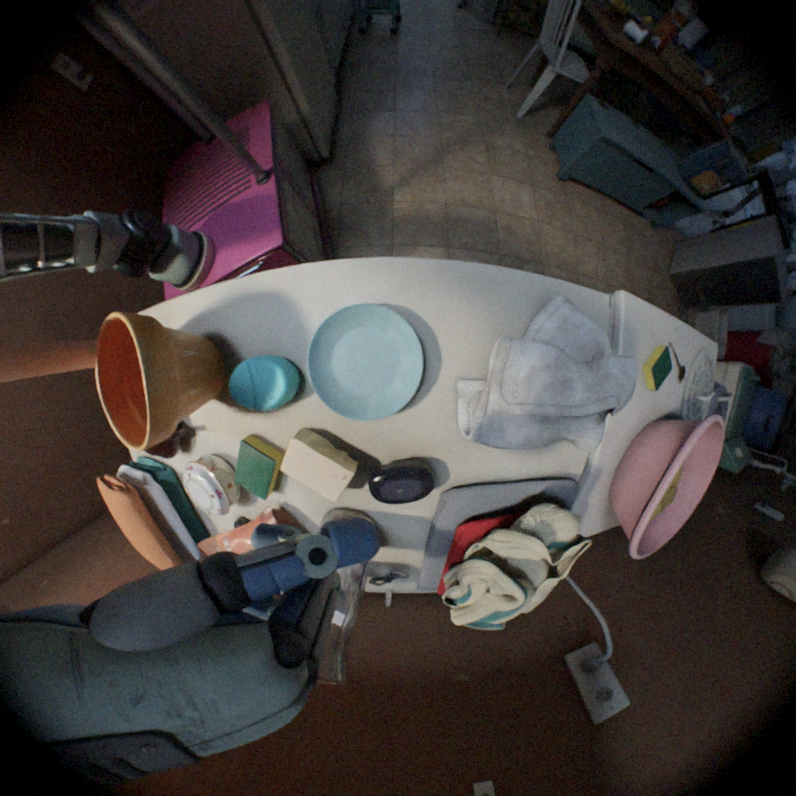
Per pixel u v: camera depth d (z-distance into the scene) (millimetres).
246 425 246
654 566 218
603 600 212
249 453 229
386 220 927
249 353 225
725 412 295
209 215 382
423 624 262
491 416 220
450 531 254
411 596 325
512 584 157
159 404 117
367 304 193
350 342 218
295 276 206
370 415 221
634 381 153
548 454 249
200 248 373
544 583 174
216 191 362
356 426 242
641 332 236
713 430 162
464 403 227
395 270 204
